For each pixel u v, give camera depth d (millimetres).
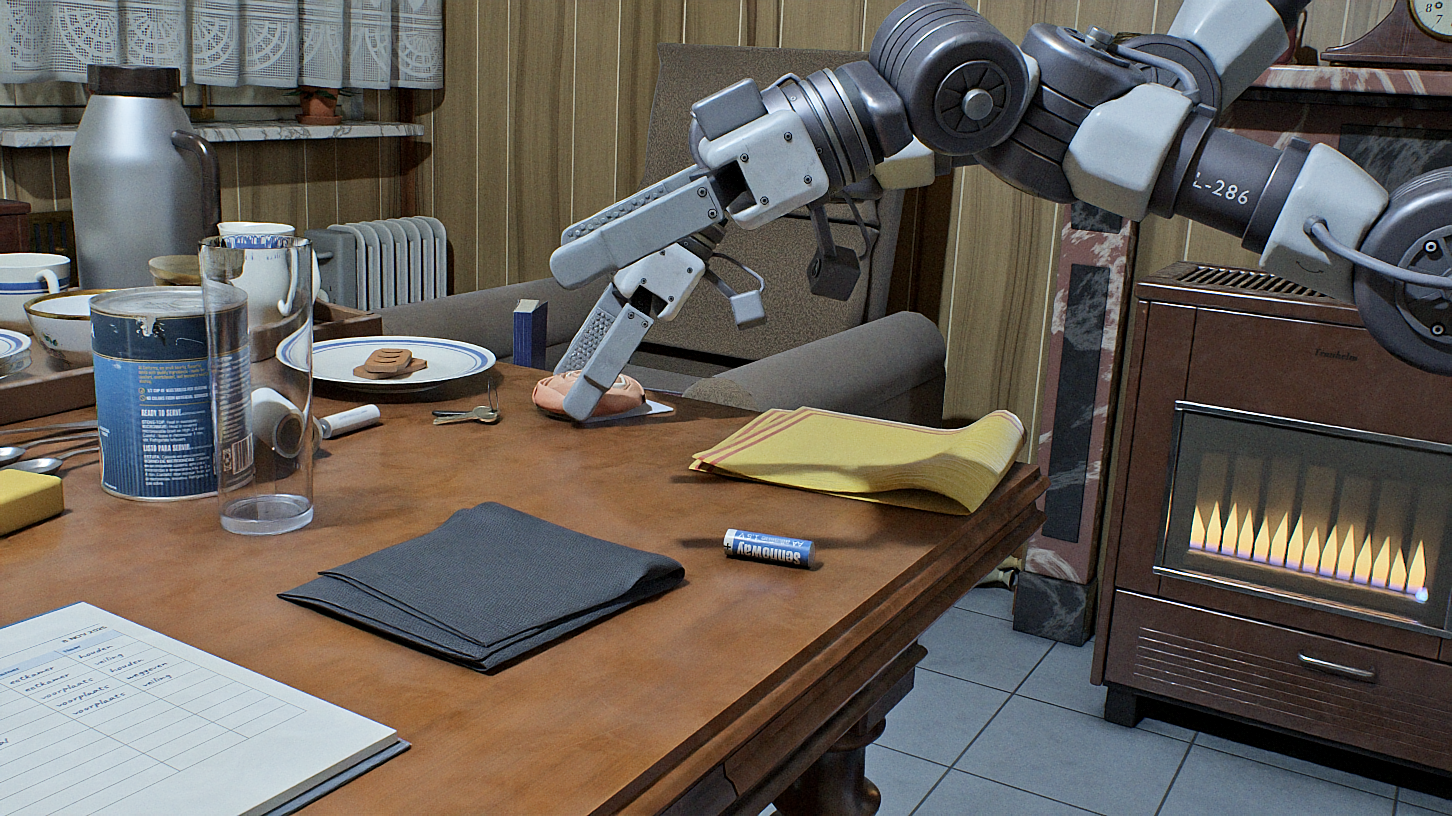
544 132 3299
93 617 602
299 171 3235
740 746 572
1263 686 2053
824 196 714
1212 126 718
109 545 706
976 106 686
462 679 576
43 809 452
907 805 1937
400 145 3513
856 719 850
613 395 990
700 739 546
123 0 2578
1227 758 2120
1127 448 2089
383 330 2125
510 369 1143
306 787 480
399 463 870
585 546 711
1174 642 2110
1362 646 1970
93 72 1158
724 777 573
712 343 2542
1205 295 1981
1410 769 2115
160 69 1168
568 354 1054
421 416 983
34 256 1184
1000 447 913
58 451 859
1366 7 2136
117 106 1156
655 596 676
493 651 592
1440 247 644
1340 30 2160
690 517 795
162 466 771
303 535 735
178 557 695
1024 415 2815
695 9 3024
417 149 3515
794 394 1901
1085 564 2485
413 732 530
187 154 1185
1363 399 1905
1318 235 670
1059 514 2488
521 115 3324
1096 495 2450
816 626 649
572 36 3204
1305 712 2029
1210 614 2073
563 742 528
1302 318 1922
